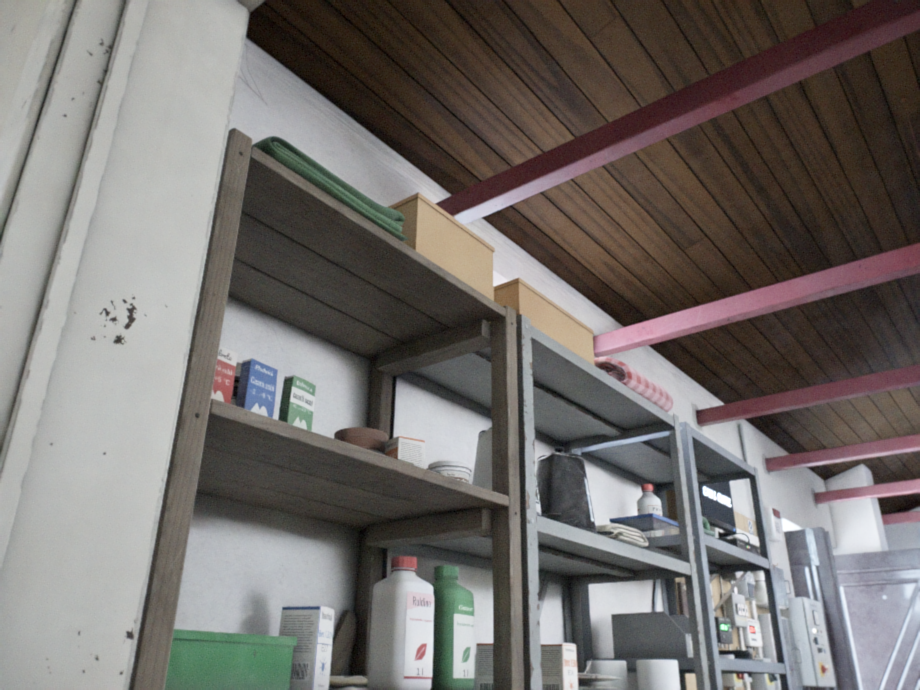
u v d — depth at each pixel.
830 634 3.968
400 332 1.642
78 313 0.737
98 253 0.770
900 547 6.336
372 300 1.507
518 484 1.439
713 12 1.969
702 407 3.647
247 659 0.959
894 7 1.396
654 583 2.733
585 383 1.955
